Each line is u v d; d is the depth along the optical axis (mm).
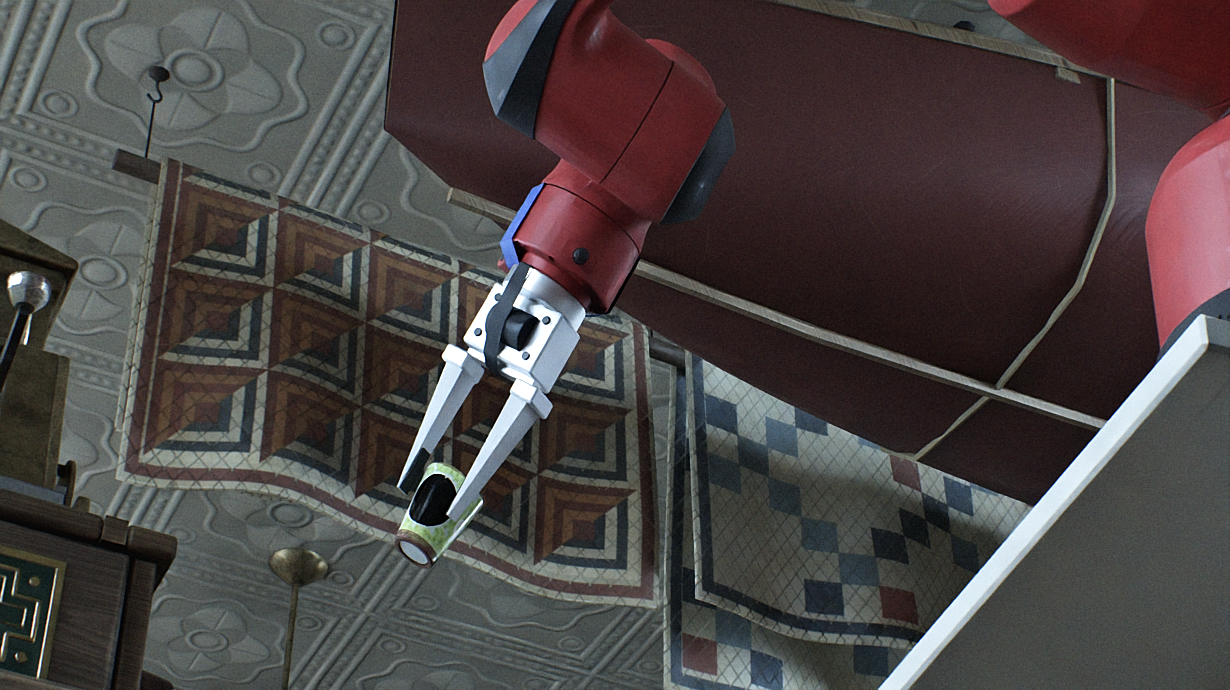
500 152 3213
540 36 1530
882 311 3367
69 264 1643
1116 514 734
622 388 4114
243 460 3596
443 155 3223
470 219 4311
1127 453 707
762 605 4032
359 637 5535
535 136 1578
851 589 4116
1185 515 734
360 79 4018
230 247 3851
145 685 1449
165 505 5092
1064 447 3628
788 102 3255
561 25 1528
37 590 1187
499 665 5633
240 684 5725
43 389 1438
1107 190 3321
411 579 5323
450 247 4376
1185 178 938
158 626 5507
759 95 3253
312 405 3704
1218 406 687
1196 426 695
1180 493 724
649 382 4149
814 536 4173
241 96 4056
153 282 3753
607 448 4020
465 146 3214
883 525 4228
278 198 3969
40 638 1175
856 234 3268
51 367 1455
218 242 3848
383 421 3806
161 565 1237
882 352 3419
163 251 3793
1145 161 3349
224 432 3622
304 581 5249
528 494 3908
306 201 4276
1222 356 668
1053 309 3371
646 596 3847
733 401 4255
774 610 4045
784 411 4312
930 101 3297
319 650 5587
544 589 3827
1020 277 3330
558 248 1618
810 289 3334
